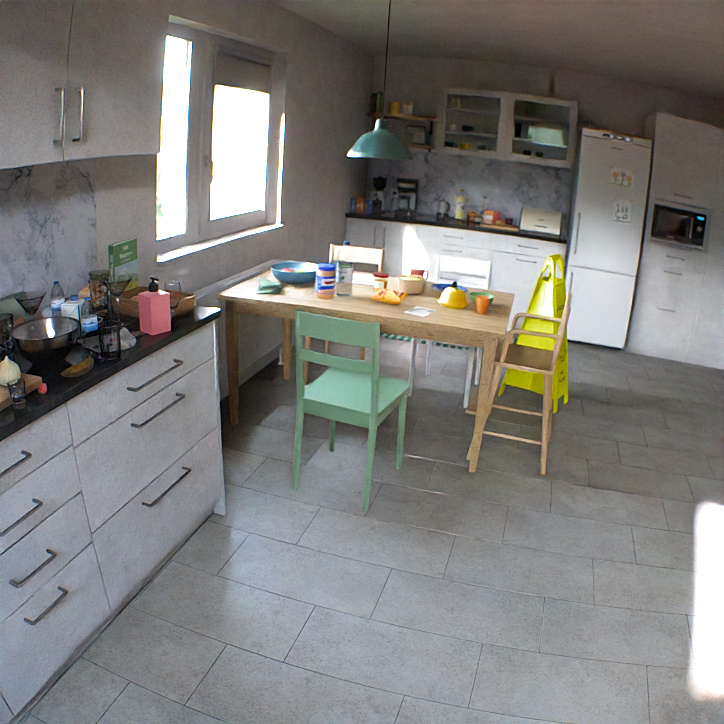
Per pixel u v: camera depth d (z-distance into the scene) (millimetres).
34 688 1313
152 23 1724
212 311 2103
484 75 4980
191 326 1959
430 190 5504
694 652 1728
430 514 2573
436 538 2409
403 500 2668
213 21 2615
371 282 3327
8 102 1246
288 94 3652
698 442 3327
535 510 2627
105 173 2179
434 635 1881
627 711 1518
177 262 2849
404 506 2623
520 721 1521
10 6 1121
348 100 4756
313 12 3436
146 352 1726
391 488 2757
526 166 5162
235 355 3103
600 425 3508
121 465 1703
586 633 1874
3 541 1218
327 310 2815
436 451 3116
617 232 4503
